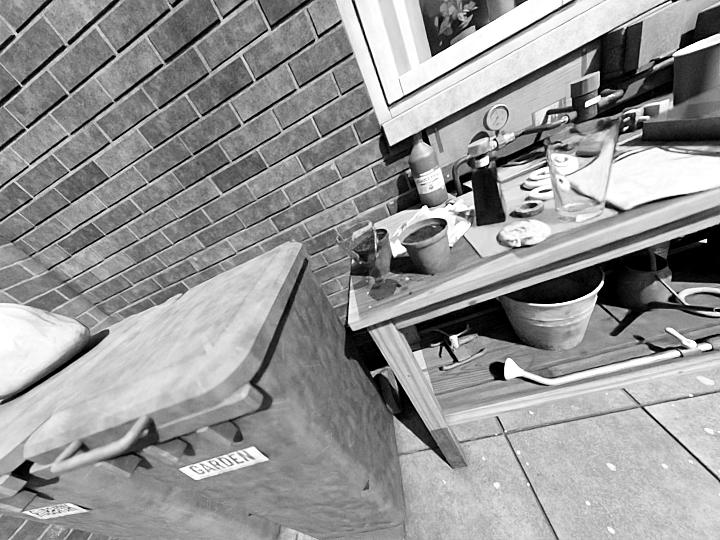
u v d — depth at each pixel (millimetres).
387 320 520
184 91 747
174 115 776
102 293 1136
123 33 679
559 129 773
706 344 612
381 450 812
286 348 495
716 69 510
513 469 815
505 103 739
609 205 424
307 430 481
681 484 654
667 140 512
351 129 793
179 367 379
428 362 949
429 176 744
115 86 739
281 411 434
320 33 675
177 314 598
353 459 602
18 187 895
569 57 685
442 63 744
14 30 682
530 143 794
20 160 848
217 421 362
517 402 712
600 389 655
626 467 716
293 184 882
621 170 478
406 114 737
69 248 1018
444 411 779
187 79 729
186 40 684
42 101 760
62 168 861
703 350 612
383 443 856
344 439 592
